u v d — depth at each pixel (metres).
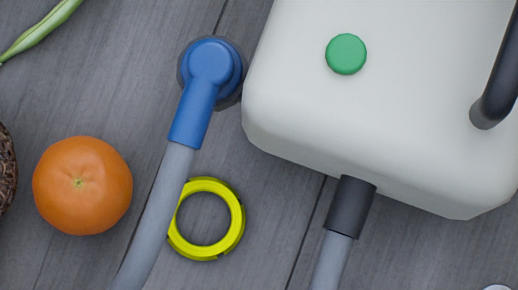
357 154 0.853
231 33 1.003
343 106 0.847
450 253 0.987
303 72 0.849
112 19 1.004
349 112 0.846
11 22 1.004
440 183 0.850
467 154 0.844
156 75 1.000
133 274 0.889
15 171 0.961
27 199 0.990
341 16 0.852
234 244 0.980
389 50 0.850
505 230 0.989
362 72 0.849
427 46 0.851
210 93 0.873
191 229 0.988
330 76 0.849
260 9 1.005
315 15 0.852
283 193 0.991
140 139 0.995
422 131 0.845
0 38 1.003
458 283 0.985
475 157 0.843
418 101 0.847
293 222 0.989
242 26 1.004
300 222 0.989
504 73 0.795
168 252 0.987
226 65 0.873
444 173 0.845
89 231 0.954
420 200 0.917
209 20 1.004
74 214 0.941
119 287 0.898
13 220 0.989
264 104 0.851
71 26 1.004
